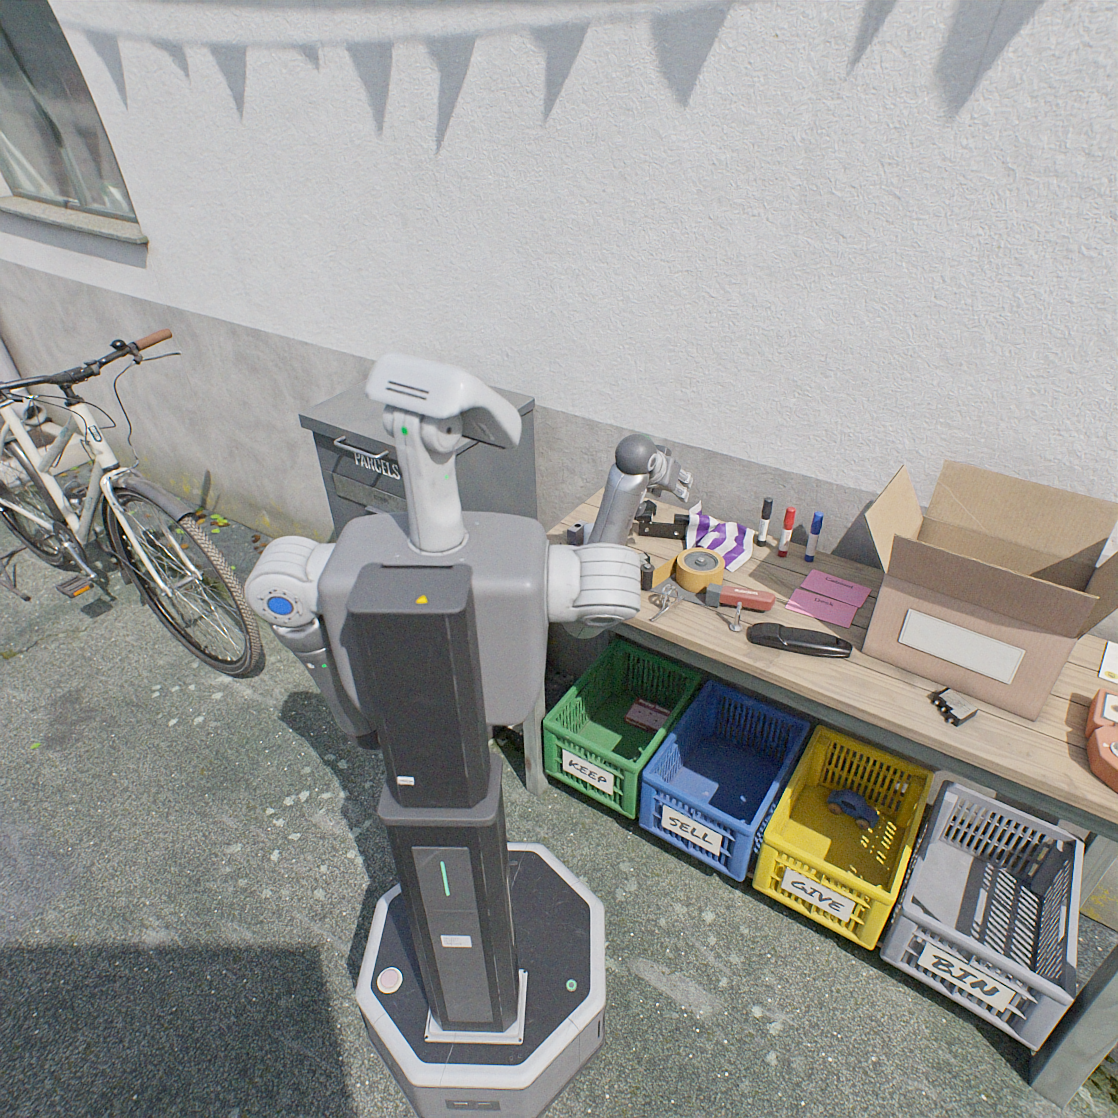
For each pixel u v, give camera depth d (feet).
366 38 5.731
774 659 4.621
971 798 5.721
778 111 4.400
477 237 6.057
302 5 5.920
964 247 4.210
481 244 6.069
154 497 6.983
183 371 9.696
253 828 6.727
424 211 6.231
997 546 4.604
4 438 8.386
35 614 9.275
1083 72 3.671
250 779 7.170
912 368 4.681
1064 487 4.524
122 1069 5.237
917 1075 5.099
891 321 4.616
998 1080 5.109
